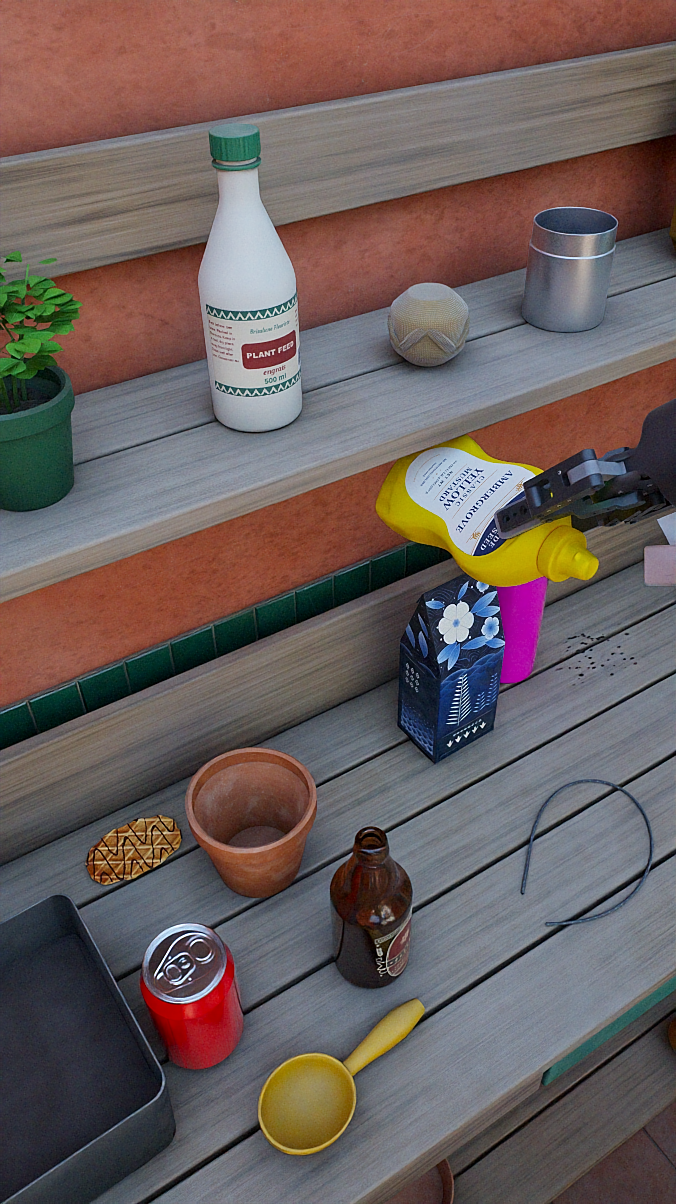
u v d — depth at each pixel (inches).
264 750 34.77
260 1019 31.19
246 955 32.94
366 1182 27.43
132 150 25.08
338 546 39.92
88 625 34.94
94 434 27.02
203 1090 29.50
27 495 23.66
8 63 23.43
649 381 45.30
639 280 34.82
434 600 34.76
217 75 26.33
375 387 28.85
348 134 28.22
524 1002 31.45
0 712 34.74
